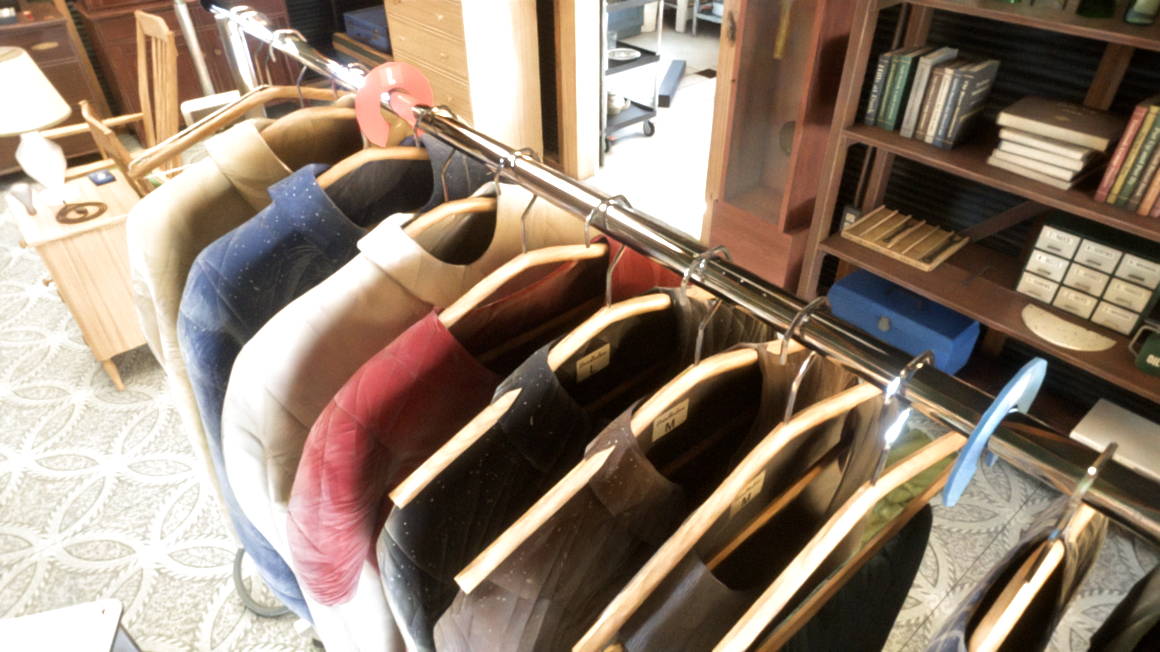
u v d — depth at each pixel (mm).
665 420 587
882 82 2137
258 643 1892
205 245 940
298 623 1789
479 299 649
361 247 708
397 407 618
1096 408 2174
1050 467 340
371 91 726
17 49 2286
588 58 3702
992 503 2240
